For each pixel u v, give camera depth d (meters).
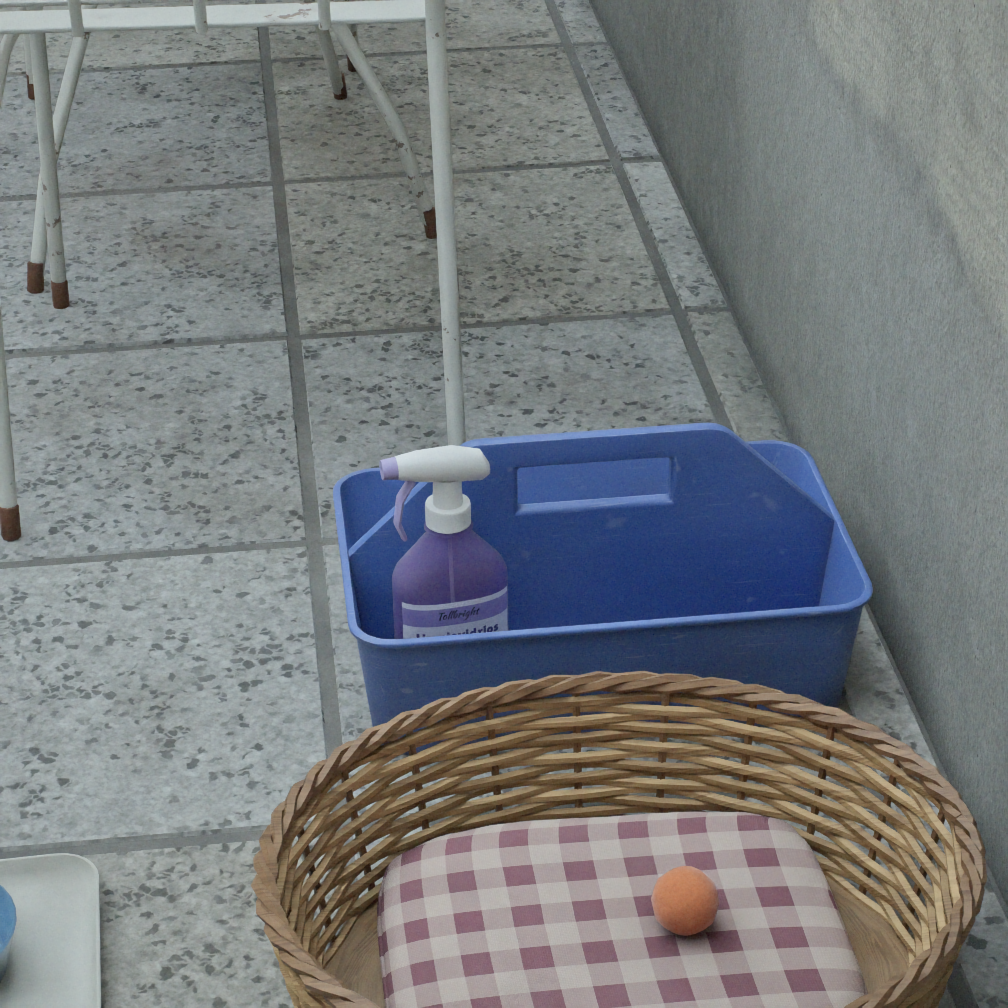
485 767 1.678
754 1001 1.478
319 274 2.551
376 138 2.875
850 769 1.639
